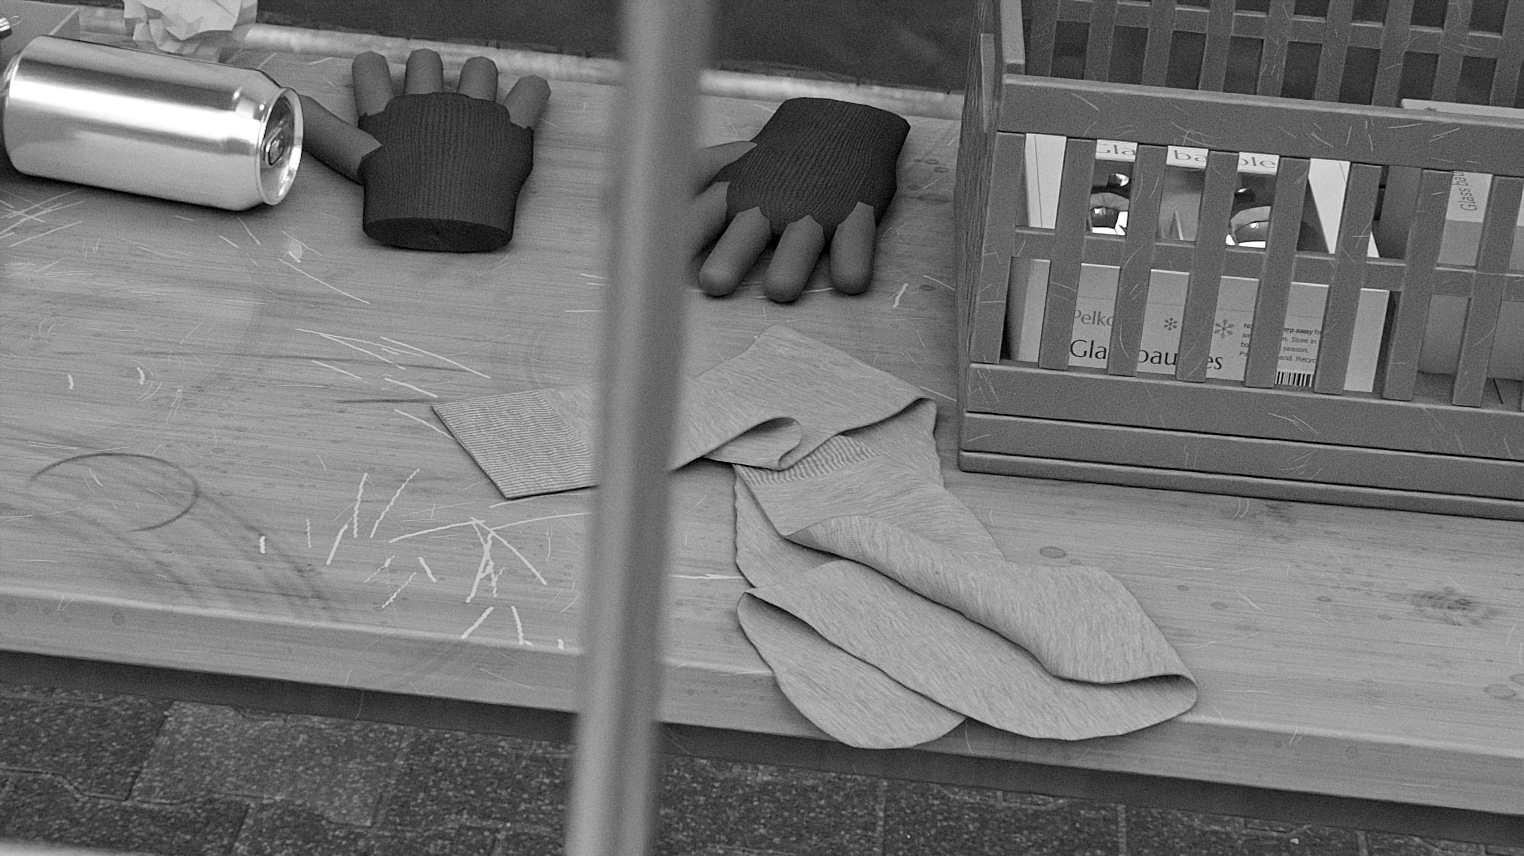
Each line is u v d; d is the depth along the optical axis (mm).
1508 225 1263
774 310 1452
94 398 1322
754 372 1380
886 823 2648
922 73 3505
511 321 1420
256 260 1457
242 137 1466
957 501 1274
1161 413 1305
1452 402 1298
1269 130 1249
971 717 1171
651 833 2609
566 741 1243
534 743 2717
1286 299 1282
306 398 1337
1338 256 1272
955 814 2668
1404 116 1245
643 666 226
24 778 2612
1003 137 1257
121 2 3551
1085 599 1213
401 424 1322
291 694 1243
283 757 2668
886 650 1177
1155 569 1261
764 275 1486
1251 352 1292
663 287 212
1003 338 1419
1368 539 1297
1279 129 1249
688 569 1232
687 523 1265
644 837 233
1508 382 1416
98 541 1217
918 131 1665
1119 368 1298
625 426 217
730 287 1451
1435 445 1306
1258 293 1282
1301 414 1302
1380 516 1316
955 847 2624
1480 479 1311
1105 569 1257
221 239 1475
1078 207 1268
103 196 1509
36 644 1190
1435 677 1202
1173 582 1252
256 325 1396
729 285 1450
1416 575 1273
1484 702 1188
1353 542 1294
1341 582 1263
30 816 2564
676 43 204
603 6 3503
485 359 1383
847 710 1160
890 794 2687
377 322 1408
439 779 2657
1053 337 1294
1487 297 1277
